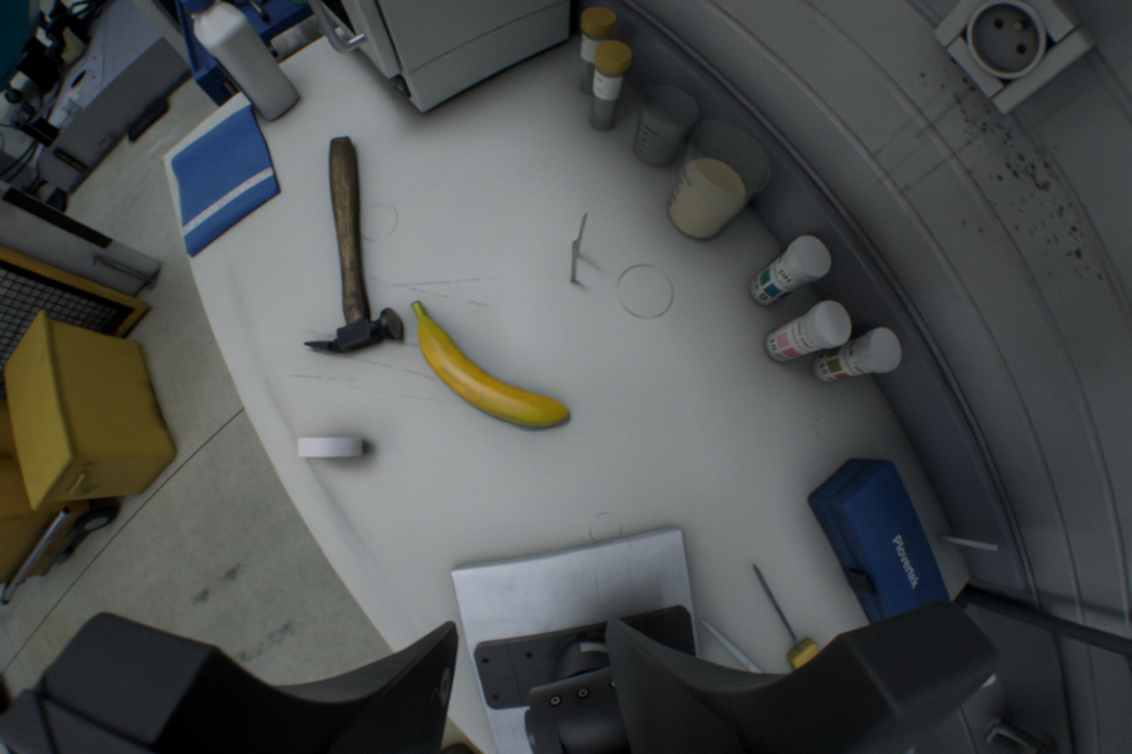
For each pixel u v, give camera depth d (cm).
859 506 31.0
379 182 39.9
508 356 37.9
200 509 117.8
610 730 19.3
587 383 37.9
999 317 23.9
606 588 34.0
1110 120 9.4
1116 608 18.1
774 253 40.4
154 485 117.6
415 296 38.4
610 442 37.3
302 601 115.9
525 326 38.3
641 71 40.0
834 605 35.8
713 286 39.6
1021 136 15.1
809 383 38.7
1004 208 19.1
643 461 37.1
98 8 116.9
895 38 18.5
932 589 30.1
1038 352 21.5
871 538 30.7
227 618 112.9
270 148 40.3
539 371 37.9
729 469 37.3
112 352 106.3
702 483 37.1
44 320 76.7
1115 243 12.4
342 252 36.7
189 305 127.3
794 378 38.7
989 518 30.7
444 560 35.3
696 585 35.8
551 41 41.4
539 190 40.3
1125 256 12.1
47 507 80.1
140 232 130.7
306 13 46.8
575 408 37.5
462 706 33.4
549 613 33.5
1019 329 22.5
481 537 35.7
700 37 33.1
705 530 36.5
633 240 39.9
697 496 36.9
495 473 36.5
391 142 40.6
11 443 73.9
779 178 34.7
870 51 20.8
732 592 35.8
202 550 115.8
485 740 32.9
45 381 73.4
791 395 38.5
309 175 39.9
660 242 40.0
